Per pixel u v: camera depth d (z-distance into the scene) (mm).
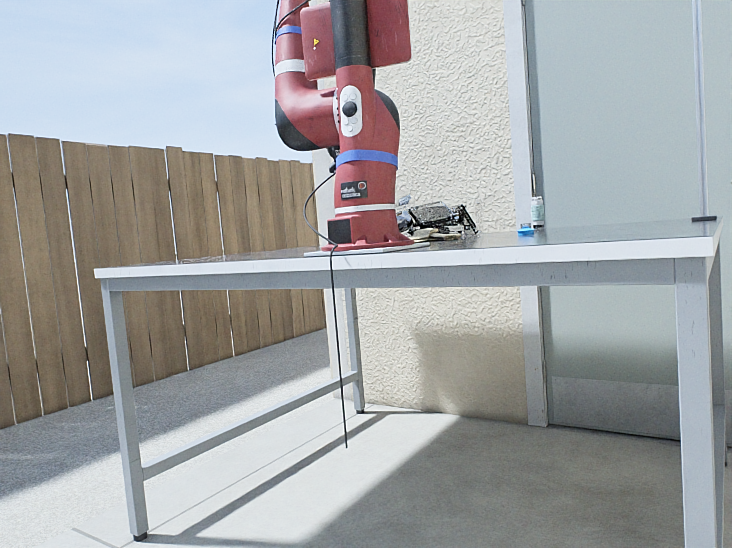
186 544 1662
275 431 2577
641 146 2059
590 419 2270
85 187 3483
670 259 806
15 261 3137
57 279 3333
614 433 2223
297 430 2567
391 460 2148
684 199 2000
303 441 2423
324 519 1743
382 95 1237
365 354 2859
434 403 2659
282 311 4989
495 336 2447
